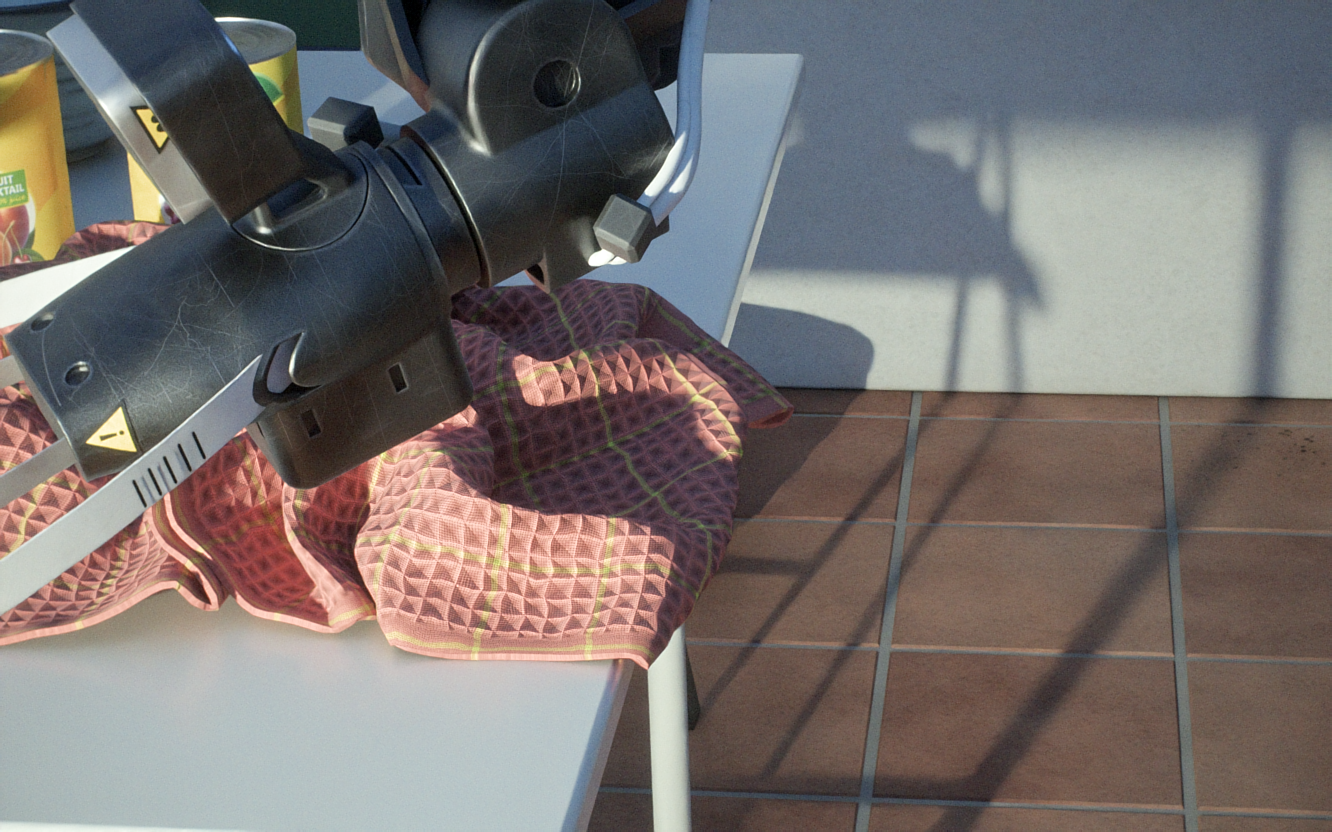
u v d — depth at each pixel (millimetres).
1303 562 2571
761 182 1361
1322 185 2808
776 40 2818
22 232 1233
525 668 929
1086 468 2768
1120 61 2784
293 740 891
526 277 1254
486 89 691
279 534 995
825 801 2225
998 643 2451
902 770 2263
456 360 720
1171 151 2813
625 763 2286
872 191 2868
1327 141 2790
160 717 907
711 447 1031
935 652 2444
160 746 890
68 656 946
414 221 692
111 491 656
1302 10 2742
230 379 675
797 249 2903
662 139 711
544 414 1029
